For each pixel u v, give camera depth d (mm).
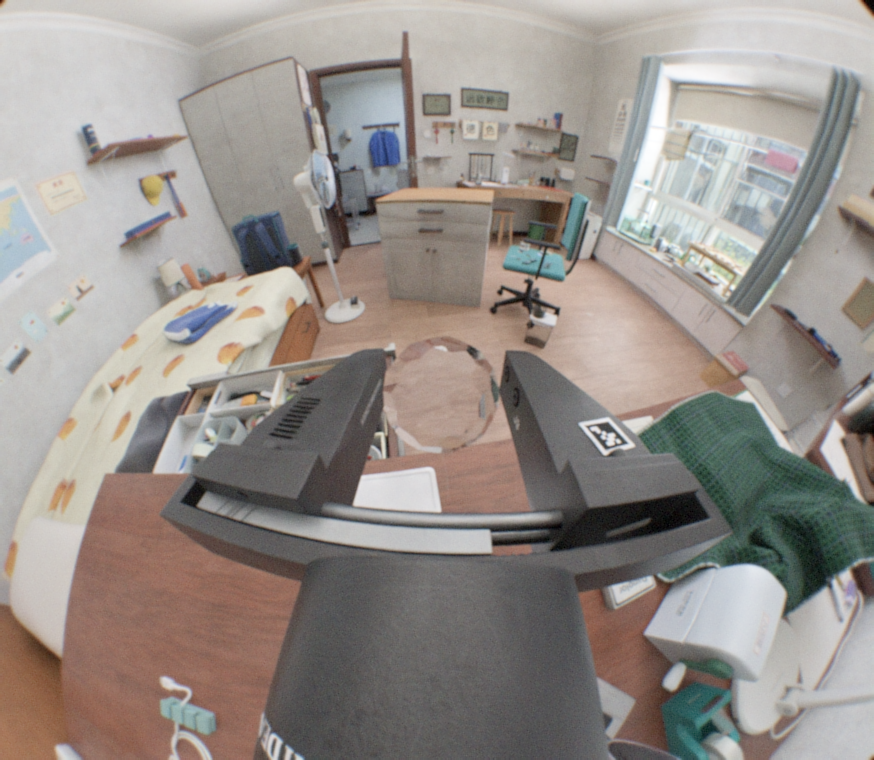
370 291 2058
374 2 822
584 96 1620
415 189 1658
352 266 2471
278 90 1116
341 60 1262
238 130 1263
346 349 1559
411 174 1713
